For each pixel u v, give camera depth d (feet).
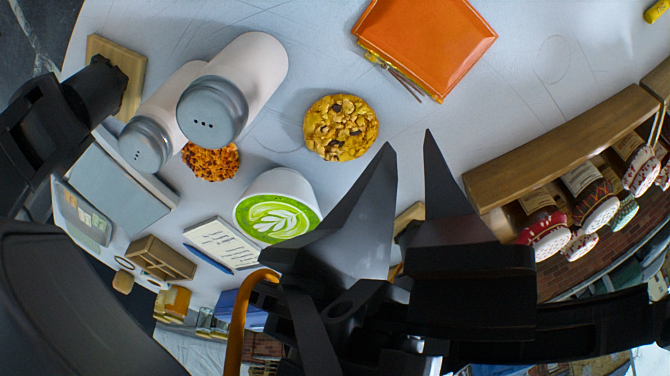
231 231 1.149
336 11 0.530
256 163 0.880
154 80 0.619
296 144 0.825
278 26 0.552
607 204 0.552
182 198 1.020
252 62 0.427
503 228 1.204
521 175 0.746
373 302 0.208
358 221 0.328
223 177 0.857
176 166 0.881
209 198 1.018
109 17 0.432
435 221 0.217
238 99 0.370
